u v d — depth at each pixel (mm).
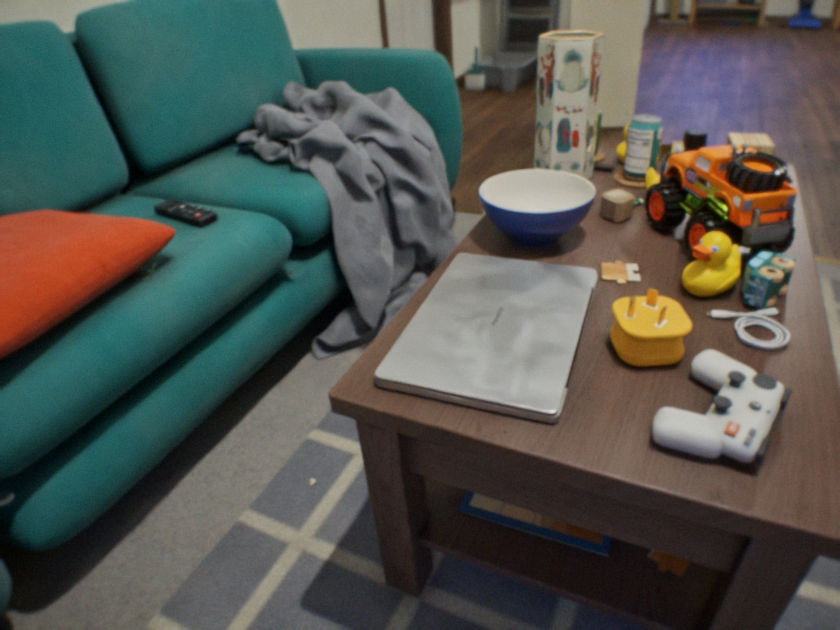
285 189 1291
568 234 973
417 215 1575
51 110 1147
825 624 796
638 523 613
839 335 1361
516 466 591
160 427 984
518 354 679
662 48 4818
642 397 627
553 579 756
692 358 676
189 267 1012
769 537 493
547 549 795
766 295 726
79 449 881
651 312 673
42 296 771
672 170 940
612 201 980
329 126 1343
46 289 779
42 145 1133
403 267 1592
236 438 1230
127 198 1324
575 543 794
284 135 1415
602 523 638
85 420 850
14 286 756
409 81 1763
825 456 535
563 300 769
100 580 955
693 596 718
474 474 692
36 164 1123
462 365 669
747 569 551
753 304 743
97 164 1248
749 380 589
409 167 1518
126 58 1300
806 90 3393
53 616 901
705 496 511
